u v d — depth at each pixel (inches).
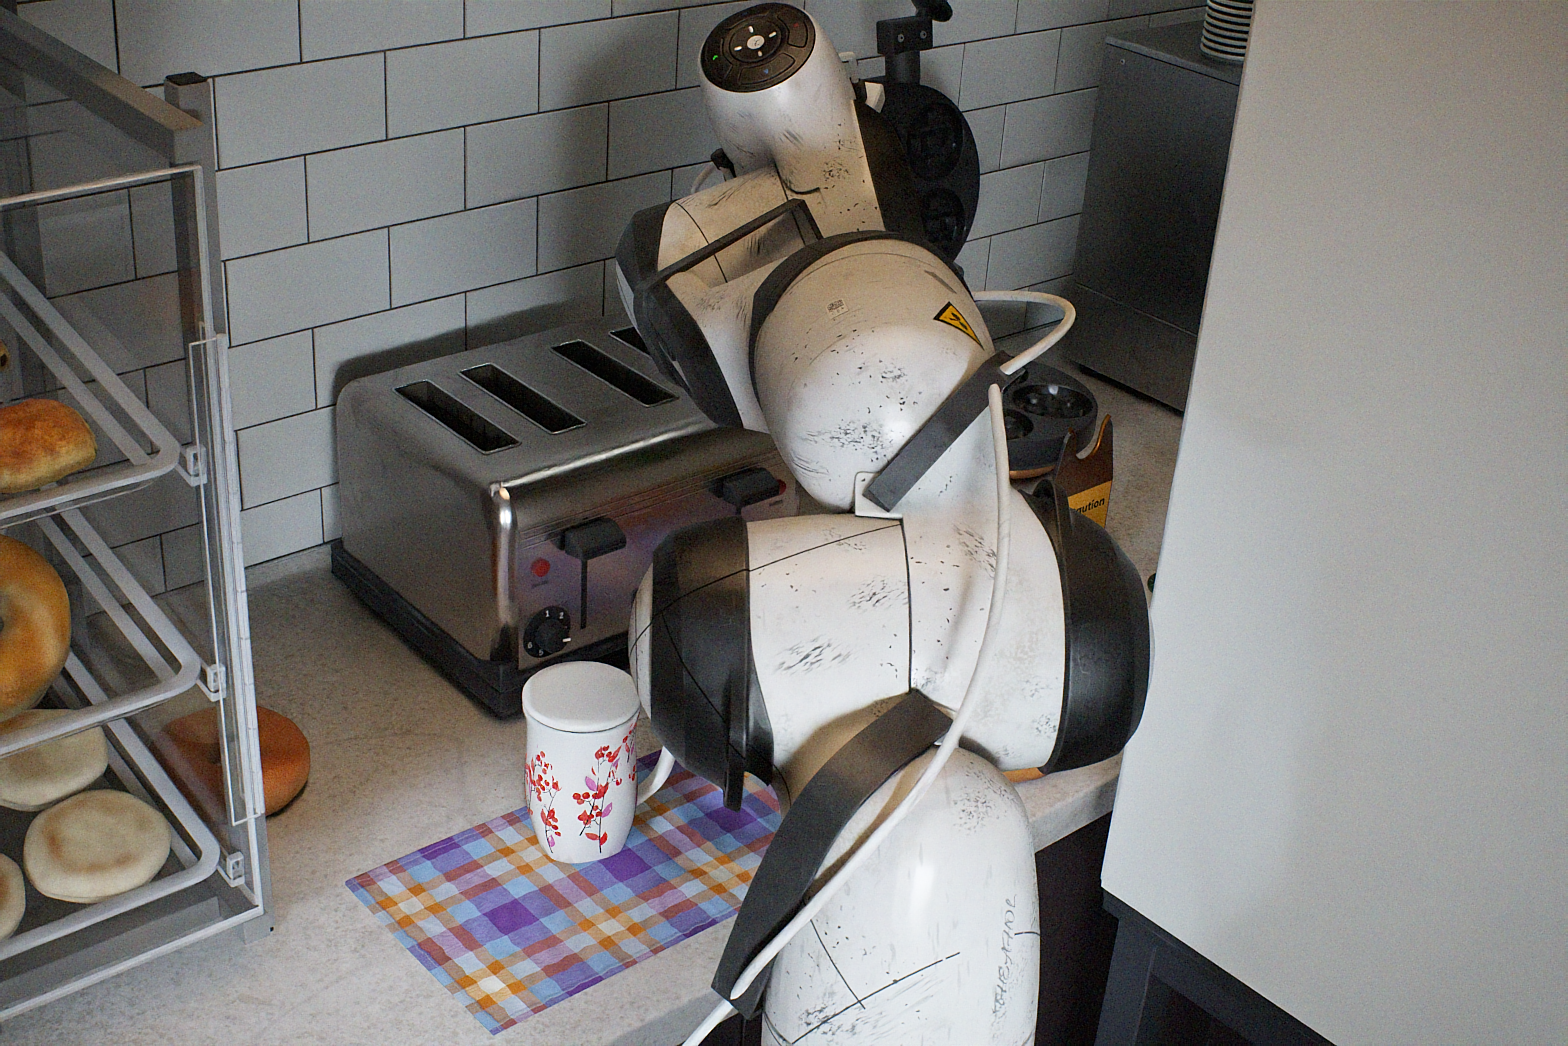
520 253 68.80
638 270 42.76
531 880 52.69
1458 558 42.41
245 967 48.78
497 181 66.86
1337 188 42.27
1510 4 37.90
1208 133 76.78
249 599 64.61
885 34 66.95
